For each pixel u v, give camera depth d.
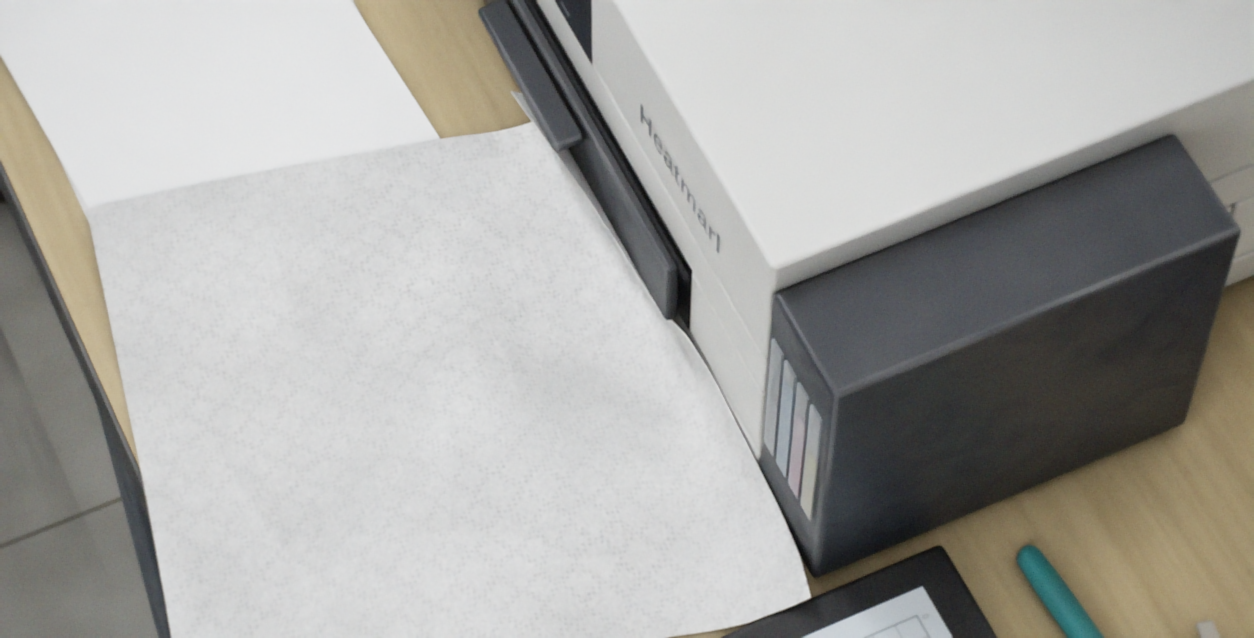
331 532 1.280
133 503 1.813
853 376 1.155
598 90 1.298
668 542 1.286
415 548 1.269
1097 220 1.191
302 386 1.326
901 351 1.160
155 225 1.368
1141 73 1.209
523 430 1.299
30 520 2.205
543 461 1.292
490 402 1.306
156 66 1.414
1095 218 1.191
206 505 1.296
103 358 1.335
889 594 1.267
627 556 1.280
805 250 1.166
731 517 1.289
